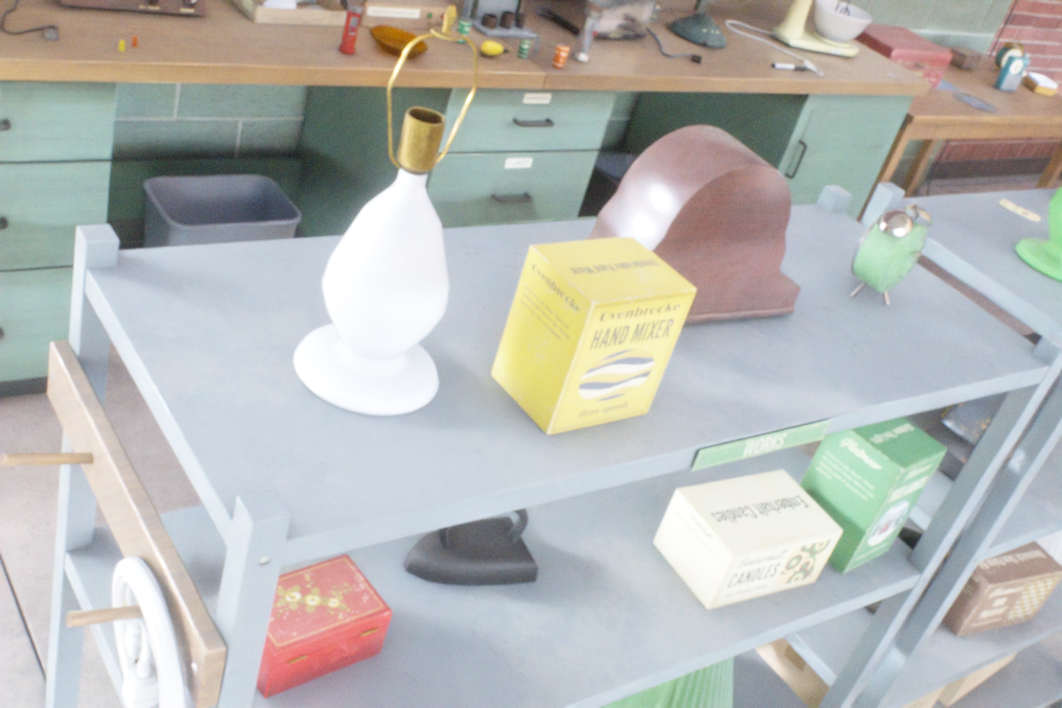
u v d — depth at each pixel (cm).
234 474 94.0
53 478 260.1
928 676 210.9
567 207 334.6
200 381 102.8
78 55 231.8
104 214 255.7
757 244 131.9
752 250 132.1
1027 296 169.6
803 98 366.4
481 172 308.7
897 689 206.0
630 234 126.6
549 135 314.2
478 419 108.9
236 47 257.1
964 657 218.0
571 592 148.8
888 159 419.0
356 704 125.6
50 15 244.9
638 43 340.9
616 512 164.9
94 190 251.0
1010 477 172.5
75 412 114.5
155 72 239.8
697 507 153.8
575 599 148.0
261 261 122.3
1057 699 273.6
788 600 158.6
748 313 138.1
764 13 407.5
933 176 590.2
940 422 200.4
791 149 375.7
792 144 374.4
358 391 104.9
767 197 127.9
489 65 290.7
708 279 131.4
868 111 385.8
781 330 140.2
